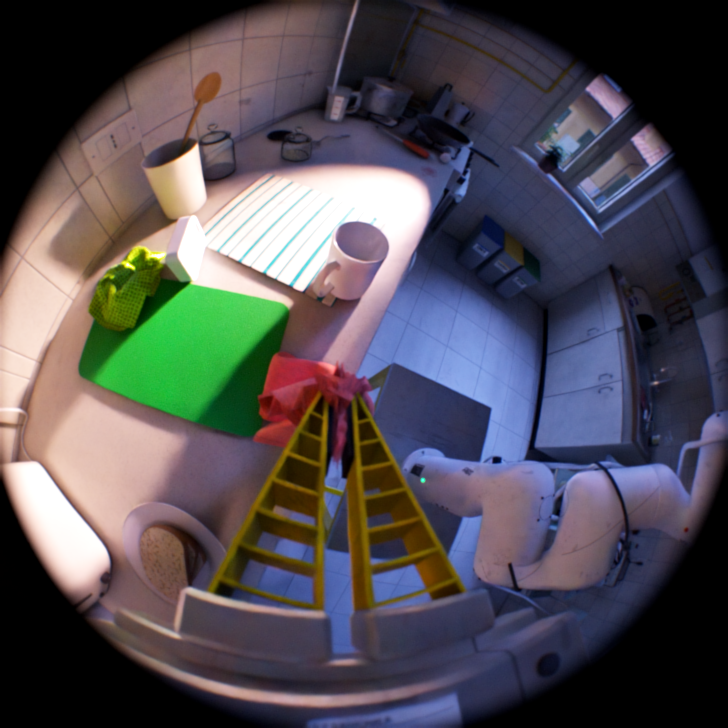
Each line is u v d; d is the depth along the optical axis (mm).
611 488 154
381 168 526
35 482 104
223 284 342
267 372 327
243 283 352
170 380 283
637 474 141
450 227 1767
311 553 1007
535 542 187
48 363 197
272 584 895
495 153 1033
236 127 389
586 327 1340
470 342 1588
